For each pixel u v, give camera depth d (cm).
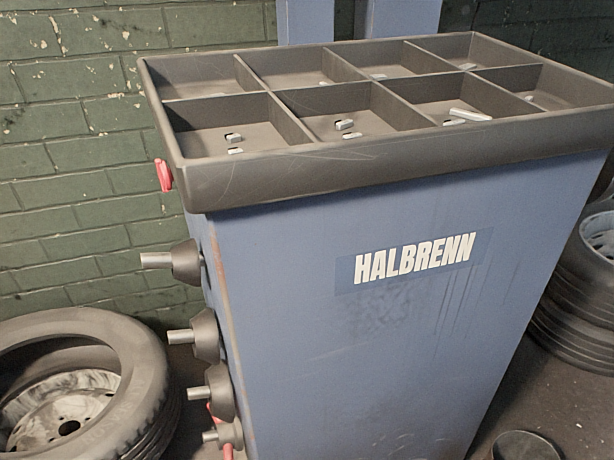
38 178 108.3
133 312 144.3
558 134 51.2
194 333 74.6
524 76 64.8
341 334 65.9
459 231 59.3
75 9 89.5
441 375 83.6
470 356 82.3
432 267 62.3
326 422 81.7
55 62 94.2
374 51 72.3
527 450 119.5
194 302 149.6
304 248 52.8
